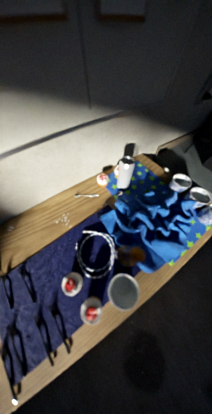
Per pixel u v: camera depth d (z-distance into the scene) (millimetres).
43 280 330
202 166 652
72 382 697
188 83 412
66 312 288
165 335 806
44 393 671
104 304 295
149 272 319
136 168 566
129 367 726
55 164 385
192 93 470
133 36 214
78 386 686
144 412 615
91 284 321
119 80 270
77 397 659
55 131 287
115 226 399
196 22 258
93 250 372
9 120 217
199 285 961
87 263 352
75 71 213
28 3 123
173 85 384
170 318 857
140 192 486
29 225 433
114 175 546
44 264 354
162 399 639
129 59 244
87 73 226
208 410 600
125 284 311
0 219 427
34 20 136
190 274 1011
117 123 392
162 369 711
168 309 889
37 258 364
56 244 386
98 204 469
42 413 624
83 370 727
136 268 338
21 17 129
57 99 235
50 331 268
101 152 465
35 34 153
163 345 777
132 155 610
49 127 271
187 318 849
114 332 832
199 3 217
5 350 247
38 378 227
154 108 426
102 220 401
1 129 220
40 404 645
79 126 310
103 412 622
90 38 186
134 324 852
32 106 221
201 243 369
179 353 748
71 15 156
